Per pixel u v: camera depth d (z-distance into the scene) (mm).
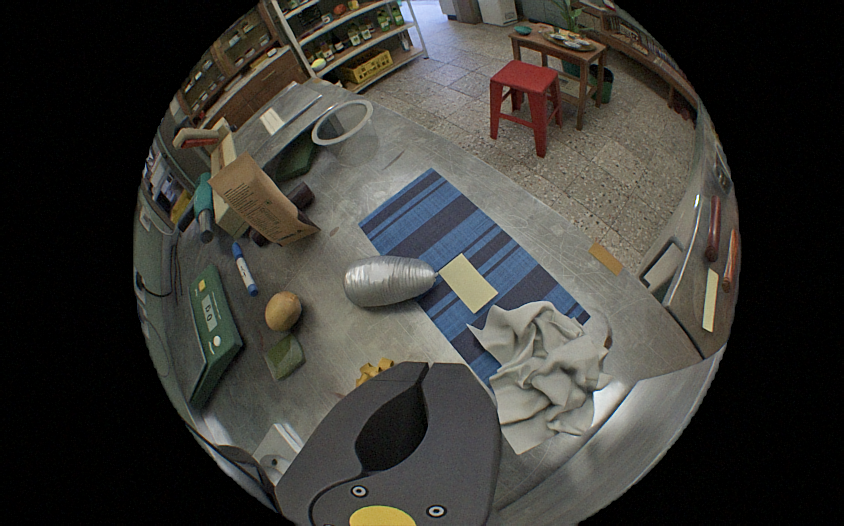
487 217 346
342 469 64
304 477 57
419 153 420
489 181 371
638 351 237
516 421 240
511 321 247
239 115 1437
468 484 59
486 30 2447
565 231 318
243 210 297
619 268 283
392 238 362
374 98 2109
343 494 54
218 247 457
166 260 498
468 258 328
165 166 1113
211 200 472
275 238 363
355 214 396
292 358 313
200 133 345
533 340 259
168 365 275
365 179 421
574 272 295
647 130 1428
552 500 131
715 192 271
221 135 523
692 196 490
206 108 1374
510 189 359
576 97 1425
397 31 1867
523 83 1188
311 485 54
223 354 310
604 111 1566
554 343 244
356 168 438
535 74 1213
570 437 219
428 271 298
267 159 415
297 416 285
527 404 233
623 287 273
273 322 304
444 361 287
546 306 242
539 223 330
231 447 163
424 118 1831
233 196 274
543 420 235
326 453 70
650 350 232
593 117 1556
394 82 2169
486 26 2518
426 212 367
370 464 84
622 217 1231
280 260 394
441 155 409
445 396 104
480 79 1940
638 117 1493
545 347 243
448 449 74
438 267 332
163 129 743
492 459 68
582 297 282
